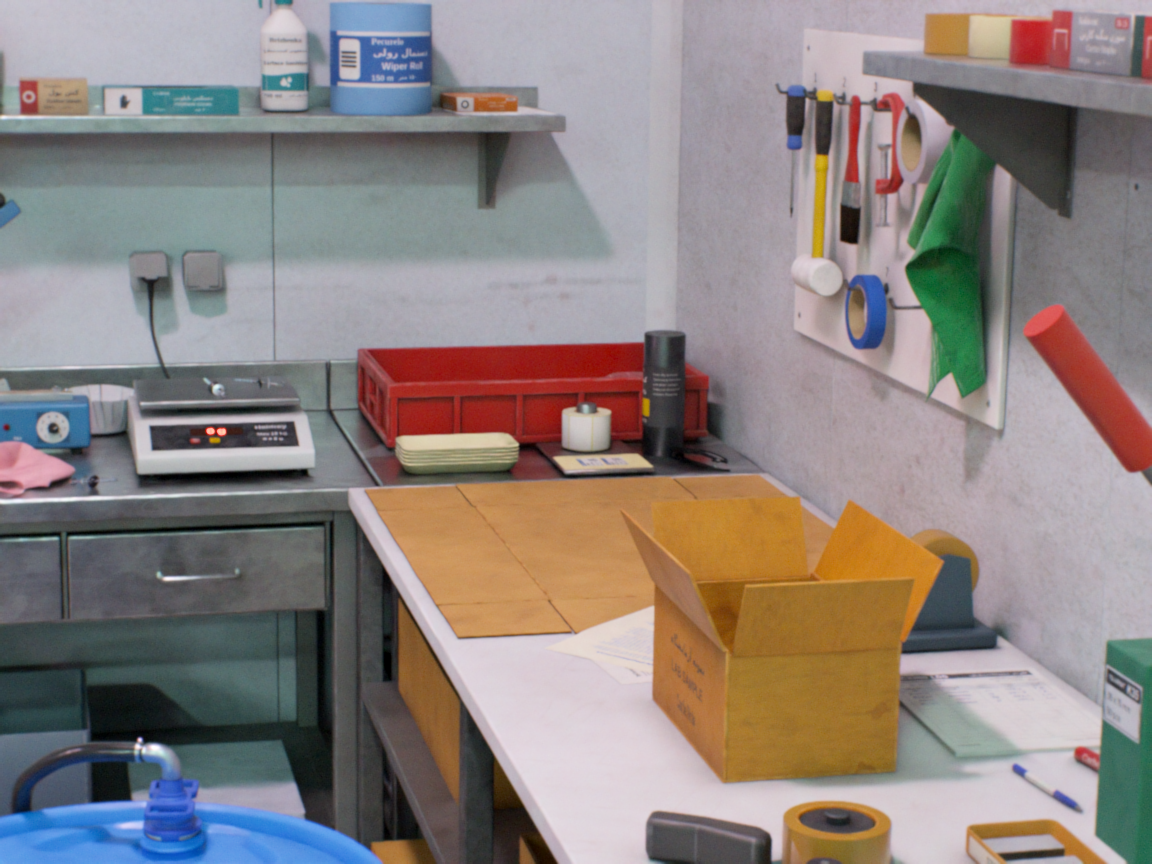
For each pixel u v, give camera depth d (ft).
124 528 12.802
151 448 12.955
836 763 8.405
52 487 12.762
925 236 10.020
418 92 14.163
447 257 15.124
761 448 13.658
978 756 8.649
